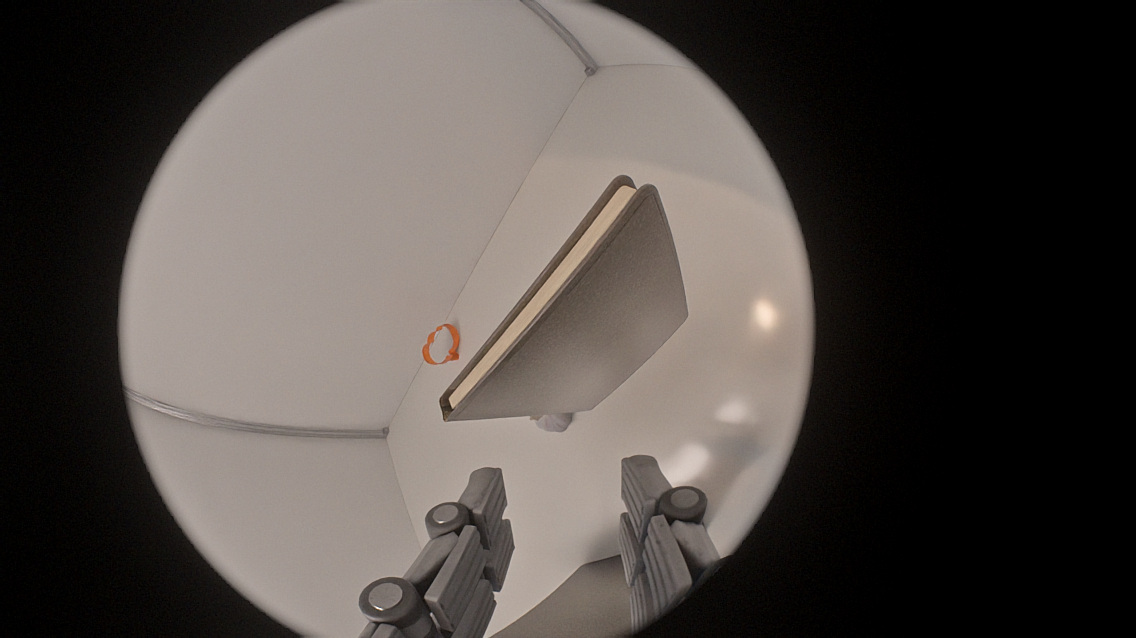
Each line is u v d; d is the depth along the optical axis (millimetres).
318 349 500
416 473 572
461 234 508
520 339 117
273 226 336
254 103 206
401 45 250
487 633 270
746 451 137
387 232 437
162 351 299
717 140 183
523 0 220
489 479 85
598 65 355
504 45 301
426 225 464
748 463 130
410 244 471
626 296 130
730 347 179
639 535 51
